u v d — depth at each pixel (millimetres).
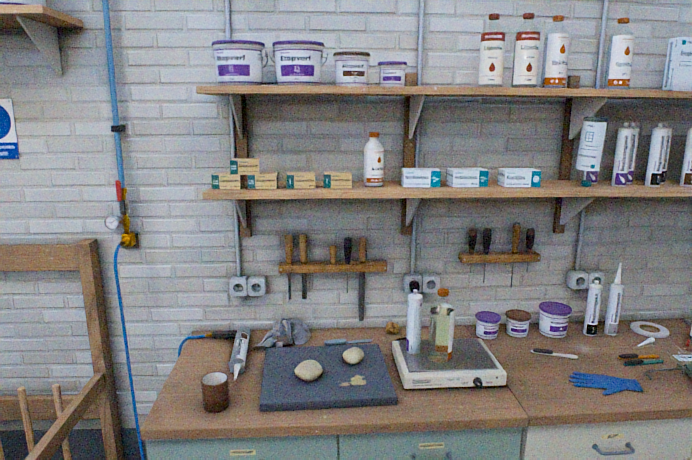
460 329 2047
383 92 1578
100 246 1927
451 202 1970
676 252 2079
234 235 1947
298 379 1606
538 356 1819
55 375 2042
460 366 1633
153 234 1930
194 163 1876
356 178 1924
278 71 1631
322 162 1902
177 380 1650
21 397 1869
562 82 1703
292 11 1768
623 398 1545
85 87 1787
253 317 2033
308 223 1957
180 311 2008
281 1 1756
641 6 1835
